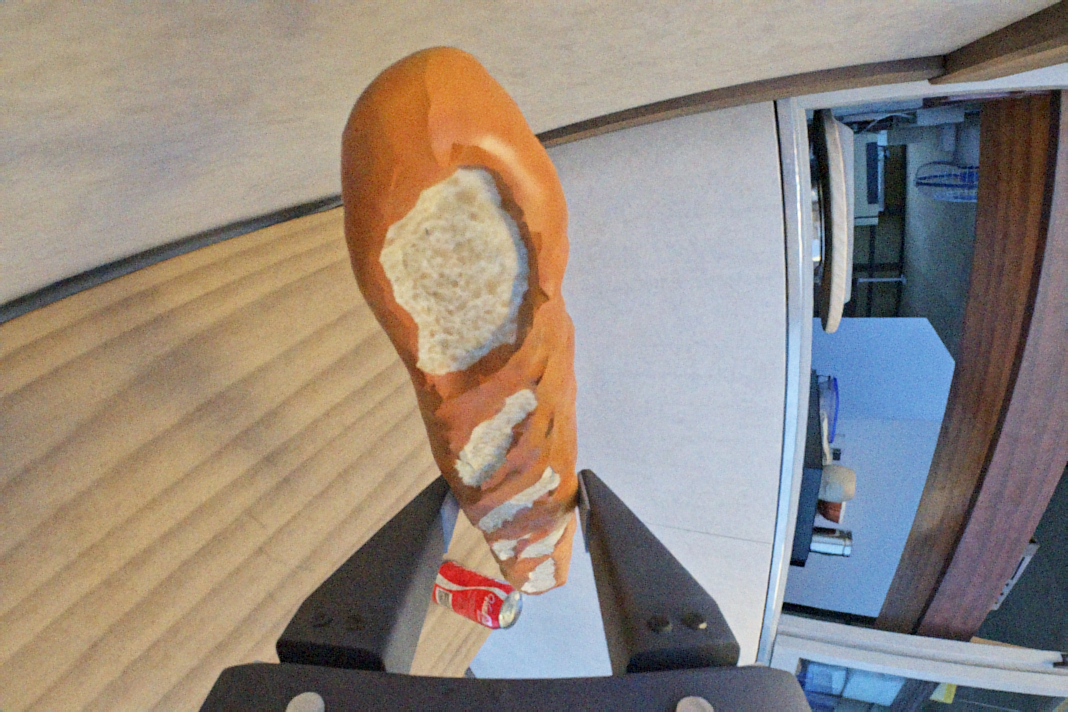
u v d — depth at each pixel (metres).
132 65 0.055
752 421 0.463
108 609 0.233
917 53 0.200
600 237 0.452
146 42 0.051
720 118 0.339
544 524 0.133
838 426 1.495
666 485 0.570
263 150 0.149
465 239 0.061
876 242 4.276
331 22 0.072
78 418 0.227
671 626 0.074
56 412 0.215
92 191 0.104
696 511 0.566
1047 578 1.349
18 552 0.188
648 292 0.455
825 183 0.474
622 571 0.092
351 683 0.057
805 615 4.489
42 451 0.206
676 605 0.079
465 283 0.068
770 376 0.428
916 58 0.213
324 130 0.154
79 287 0.294
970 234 2.391
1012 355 0.401
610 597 0.088
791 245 0.360
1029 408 0.375
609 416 0.563
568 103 0.248
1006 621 1.610
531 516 0.131
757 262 0.383
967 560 0.489
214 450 0.314
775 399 0.437
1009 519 0.434
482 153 0.050
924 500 0.689
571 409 0.103
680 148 0.369
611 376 0.531
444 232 0.061
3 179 0.066
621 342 0.501
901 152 3.726
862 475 1.529
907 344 1.753
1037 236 0.335
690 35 0.140
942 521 0.586
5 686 0.166
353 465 0.437
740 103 0.304
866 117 1.007
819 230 0.517
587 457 0.619
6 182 0.068
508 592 0.489
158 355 0.275
